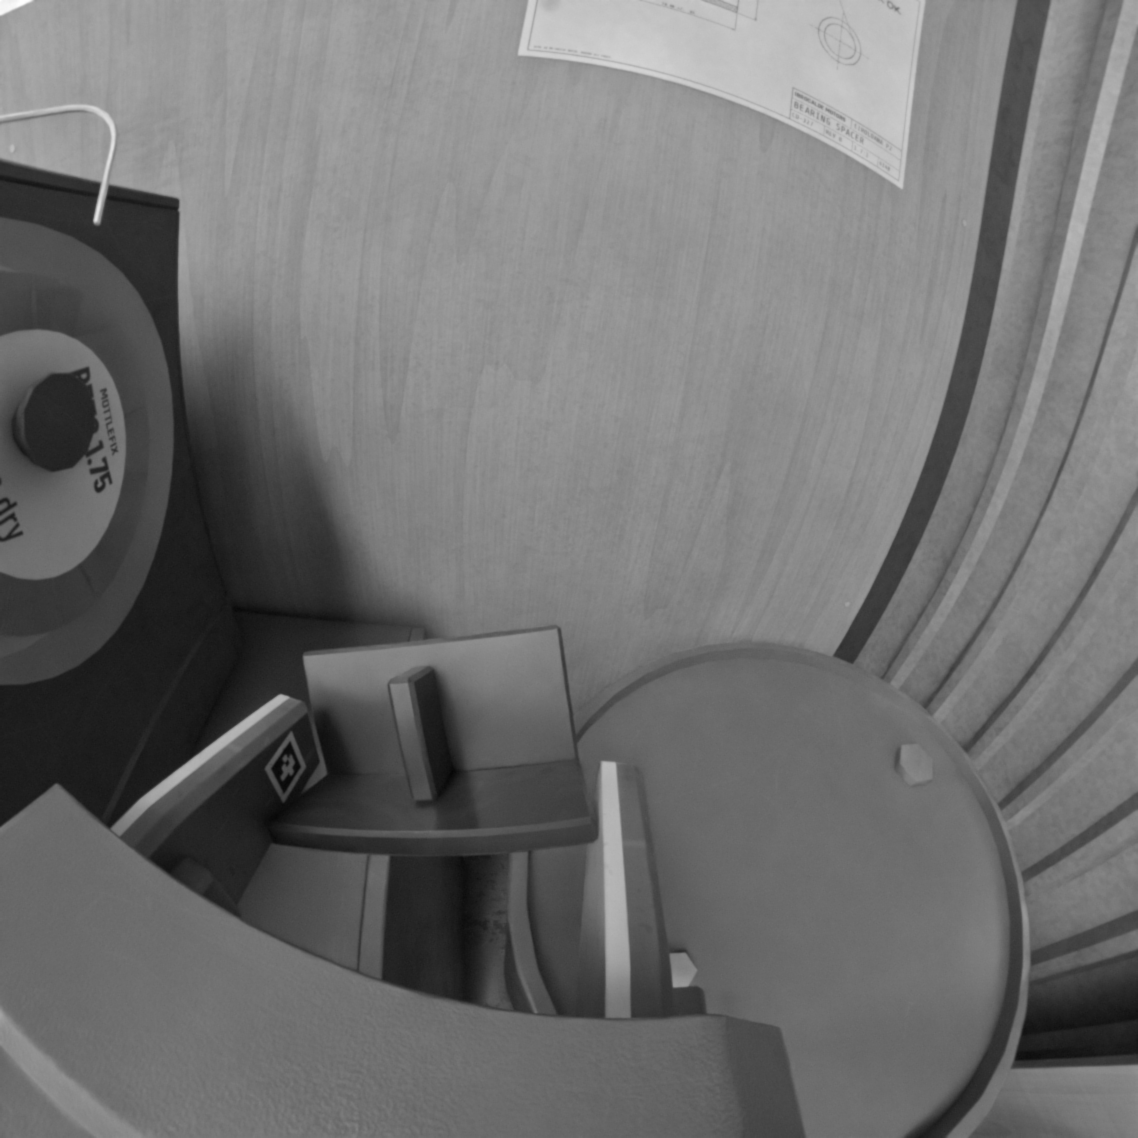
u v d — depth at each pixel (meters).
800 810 0.338
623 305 0.349
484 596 0.514
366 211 0.268
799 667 0.514
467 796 0.085
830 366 0.388
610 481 0.449
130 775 0.184
